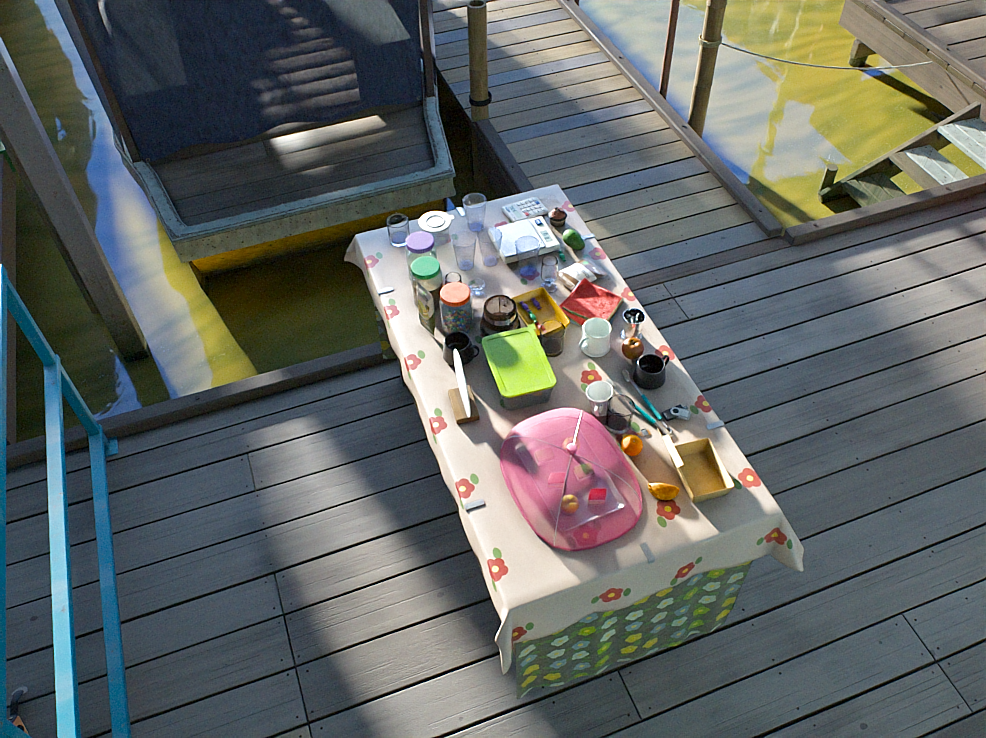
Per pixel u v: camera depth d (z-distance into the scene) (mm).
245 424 3495
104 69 4166
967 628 2871
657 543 2235
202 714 2734
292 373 3604
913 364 3639
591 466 2241
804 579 3002
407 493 3265
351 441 3430
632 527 2260
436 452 2516
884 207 4243
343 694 2770
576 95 5039
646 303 3905
